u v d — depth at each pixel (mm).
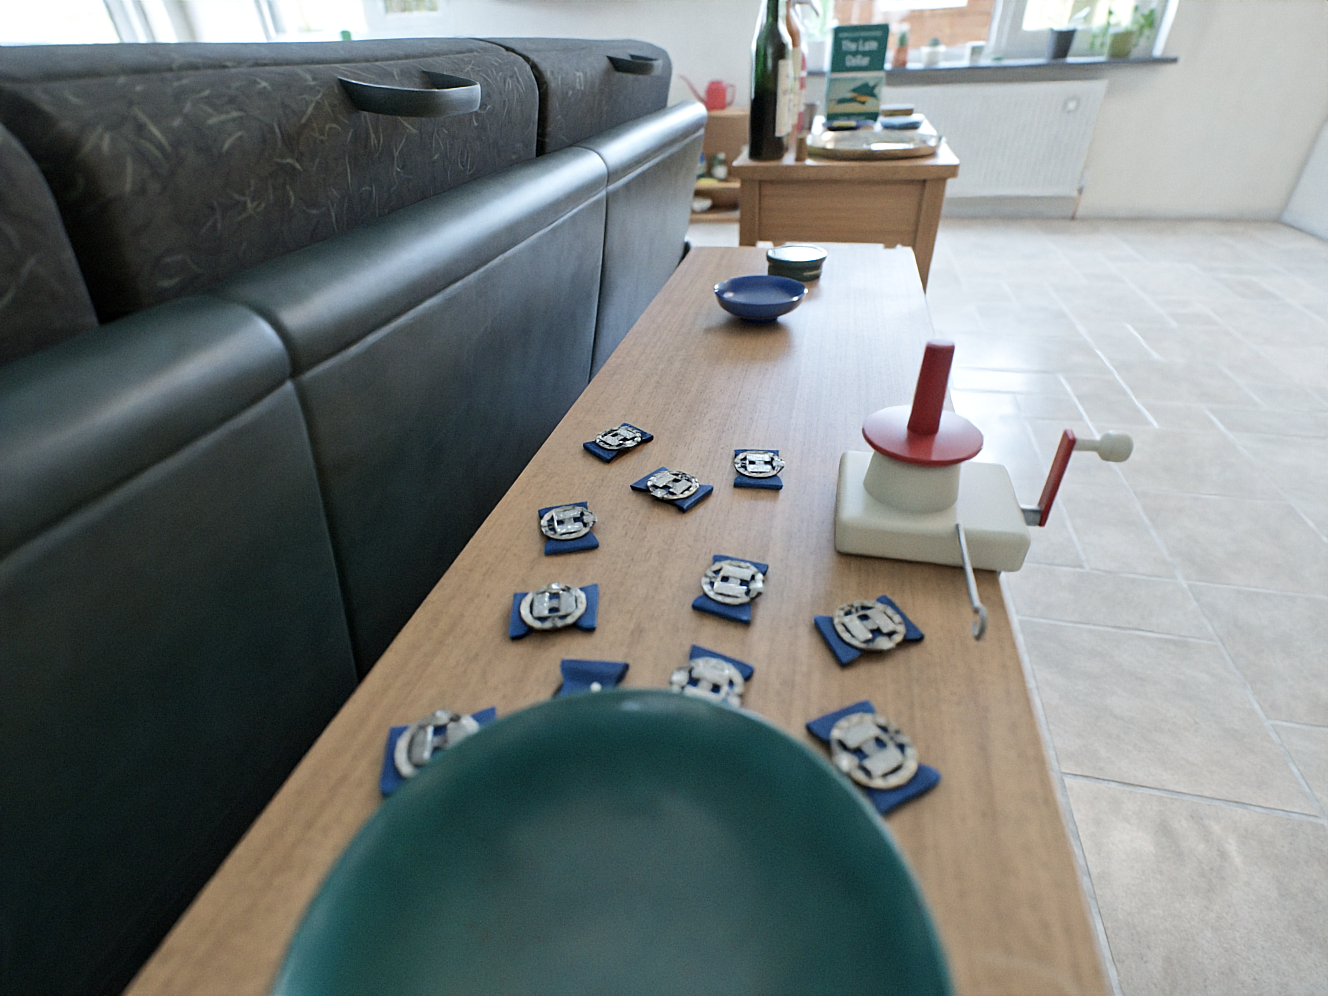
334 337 370
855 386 629
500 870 244
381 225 444
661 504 481
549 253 651
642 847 256
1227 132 3365
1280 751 977
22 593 238
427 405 490
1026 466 1638
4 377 248
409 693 347
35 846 268
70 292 302
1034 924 246
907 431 406
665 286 912
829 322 772
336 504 413
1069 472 1608
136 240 325
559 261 685
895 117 1822
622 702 249
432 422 505
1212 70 3246
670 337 753
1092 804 922
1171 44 3228
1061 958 237
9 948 270
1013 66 3307
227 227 376
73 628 259
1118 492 1532
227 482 318
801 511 467
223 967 245
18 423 236
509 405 658
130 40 4140
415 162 534
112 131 308
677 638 372
